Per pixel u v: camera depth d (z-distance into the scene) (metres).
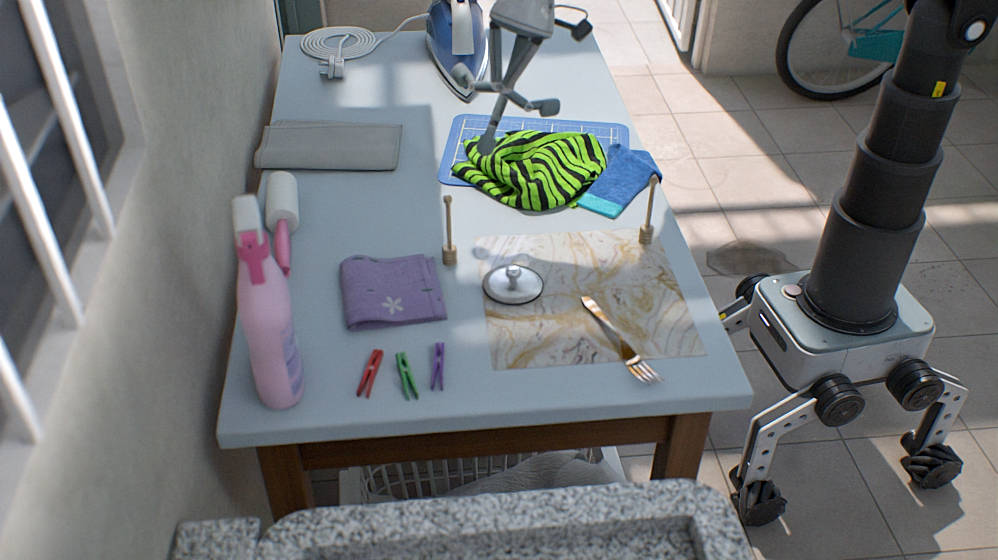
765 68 3.405
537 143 1.439
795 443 2.013
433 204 1.332
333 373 1.059
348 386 1.043
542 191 1.309
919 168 1.494
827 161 2.938
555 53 1.731
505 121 1.520
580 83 1.636
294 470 1.086
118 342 0.764
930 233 2.636
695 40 3.411
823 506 1.882
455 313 1.144
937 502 1.894
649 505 0.919
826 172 2.886
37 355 0.656
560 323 1.131
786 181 2.843
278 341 0.946
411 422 1.009
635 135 1.495
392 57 1.709
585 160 1.415
